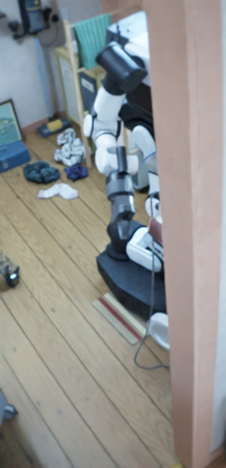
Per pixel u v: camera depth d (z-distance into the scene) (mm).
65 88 4019
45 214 3474
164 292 2675
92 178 3694
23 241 3311
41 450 2301
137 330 2730
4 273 3007
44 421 2416
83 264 3117
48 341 2745
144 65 1875
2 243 3319
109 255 2885
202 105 1050
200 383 1681
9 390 2550
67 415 2422
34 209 3523
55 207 3513
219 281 1415
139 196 3505
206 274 1365
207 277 1375
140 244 2741
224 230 1332
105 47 1823
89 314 2847
